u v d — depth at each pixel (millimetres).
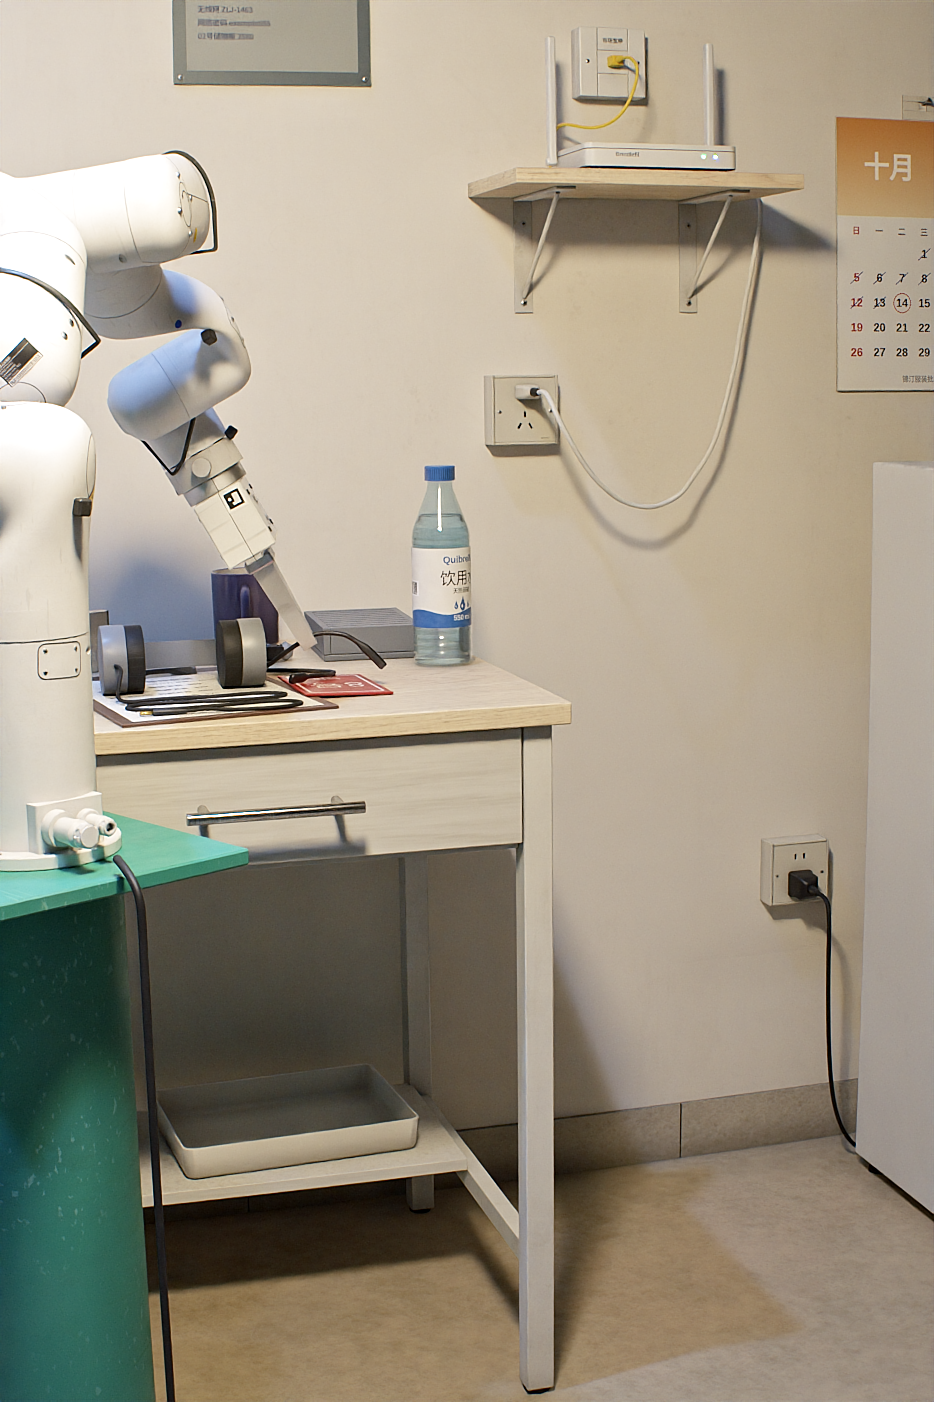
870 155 2512
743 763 2605
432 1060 2554
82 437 1313
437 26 2340
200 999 2457
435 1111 2419
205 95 2281
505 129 2384
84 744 1348
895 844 2463
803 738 2623
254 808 1851
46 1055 1341
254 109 2299
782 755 2619
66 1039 1344
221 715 1841
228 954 2457
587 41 2358
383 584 2435
